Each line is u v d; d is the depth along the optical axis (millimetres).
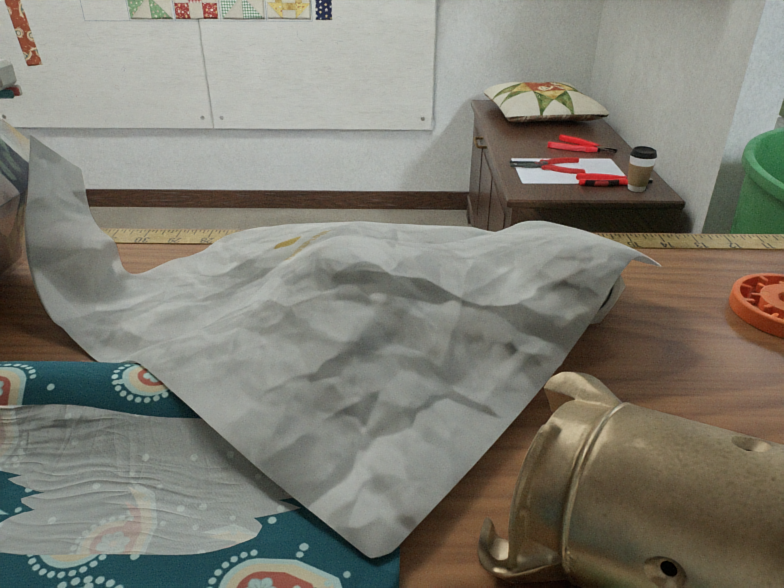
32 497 269
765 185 956
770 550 173
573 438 220
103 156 2786
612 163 1873
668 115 1817
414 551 252
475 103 2489
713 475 190
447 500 275
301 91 2594
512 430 312
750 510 179
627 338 381
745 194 1054
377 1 2414
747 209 1037
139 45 2517
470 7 2442
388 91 2585
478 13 2452
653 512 192
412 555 251
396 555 244
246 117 2654
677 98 1759
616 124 2259
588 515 203
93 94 2620
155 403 297
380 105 2615
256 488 272
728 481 187
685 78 1710
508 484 282
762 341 378
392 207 2864
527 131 2158
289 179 2820
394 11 2430
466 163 2762
